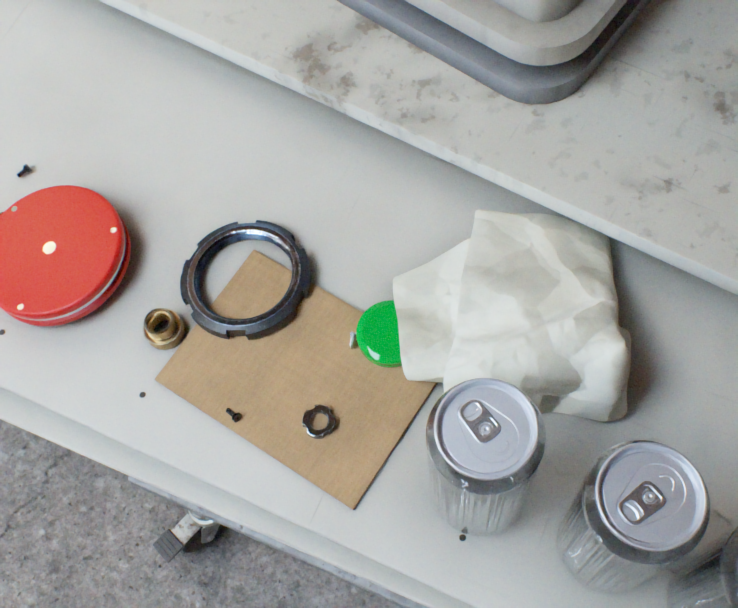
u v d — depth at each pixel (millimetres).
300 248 730
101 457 695
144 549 1685
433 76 718
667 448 488
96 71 814
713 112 685
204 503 675
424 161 751
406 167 751
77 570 1680
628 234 655
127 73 811
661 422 653
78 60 821
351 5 744
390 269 716
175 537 1572
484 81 705
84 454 700
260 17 754
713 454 641
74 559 1688
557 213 723
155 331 712
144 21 785
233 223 732
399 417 665
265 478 660
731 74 697
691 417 652
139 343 709
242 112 785
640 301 689
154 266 734
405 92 714
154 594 1652
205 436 676
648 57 709
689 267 649
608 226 661
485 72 695
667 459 490
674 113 687
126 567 1675
